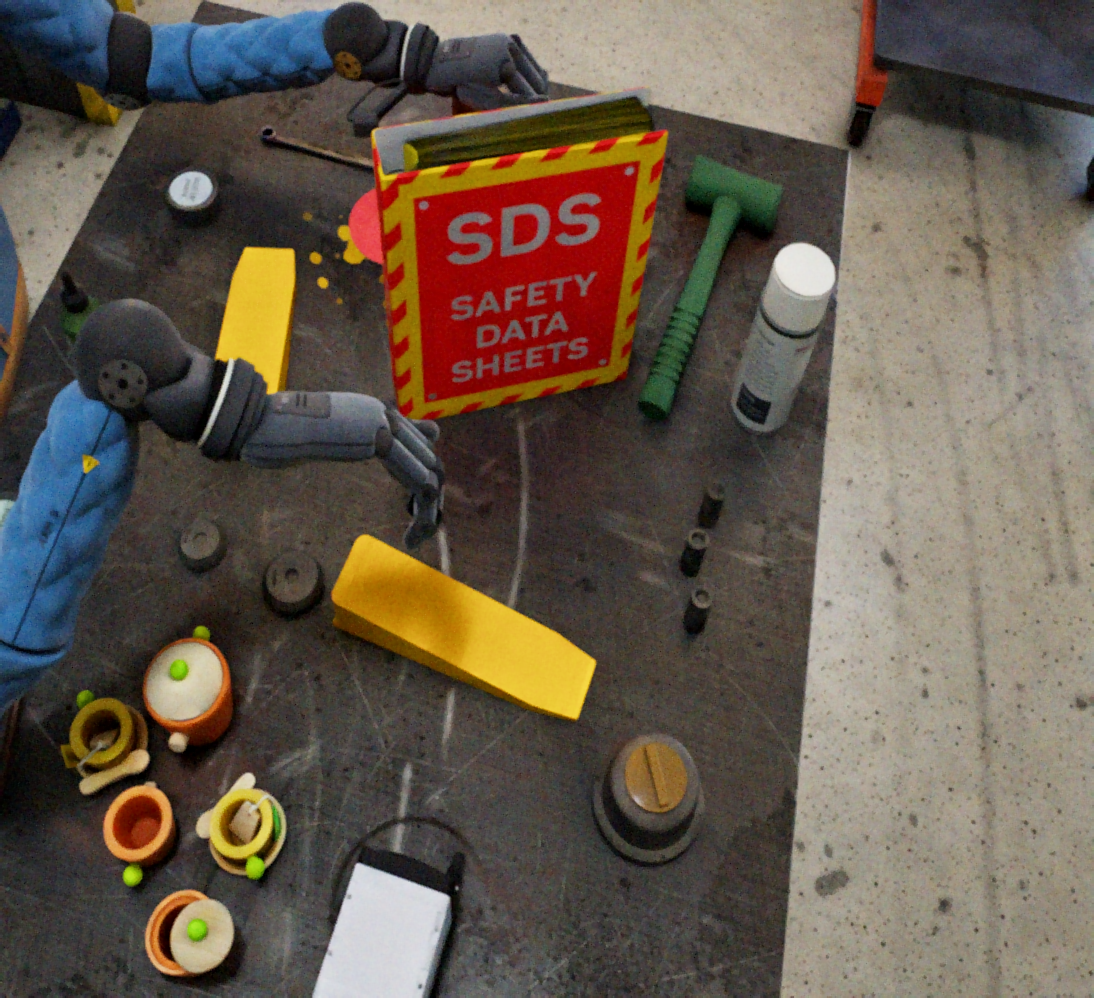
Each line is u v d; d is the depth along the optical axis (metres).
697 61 2.793
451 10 2.817
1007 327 2.451
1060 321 2.470
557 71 2.738
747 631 1.085
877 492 2.221
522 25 2.810
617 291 1.098
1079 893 1.869
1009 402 2.352
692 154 1.392
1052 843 1.907
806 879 1.847
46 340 1.188
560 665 1.042
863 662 2.042
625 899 0.956
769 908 0.962
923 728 1.989
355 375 1.196
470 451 1.161
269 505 1.113
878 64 2.551
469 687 1.037
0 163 2.465
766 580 1.114
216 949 0.862
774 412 1.163
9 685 0.791
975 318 2.457
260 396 0.747
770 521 1.147
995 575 2.150
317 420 0.759
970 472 2.260
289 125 1.365
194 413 0.725
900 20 2.643
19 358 1.171
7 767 0.965
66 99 2.510
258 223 1.287
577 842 0.977
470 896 0.948
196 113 1.364
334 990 0.830
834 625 2.074
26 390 1.157
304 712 1.015
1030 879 1.874
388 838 0.966
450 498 1.132
